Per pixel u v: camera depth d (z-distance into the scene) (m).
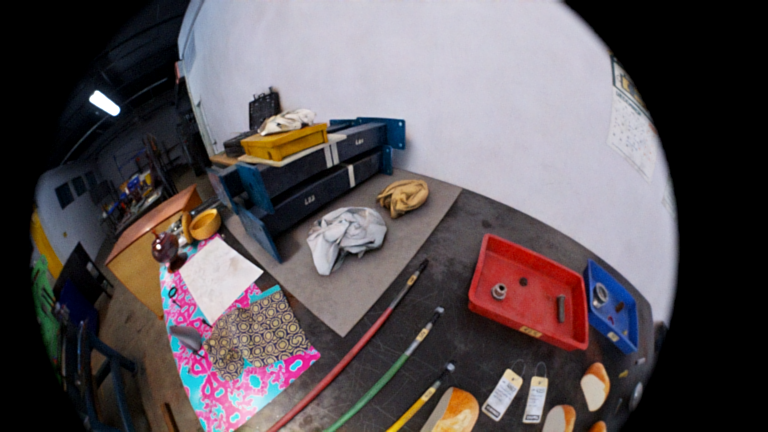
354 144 0.667
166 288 0.501
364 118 0.796
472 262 0.468
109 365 0.585
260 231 0.471
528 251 0.397
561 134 0.348
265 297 0.443
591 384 0.121
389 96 0.744
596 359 0.167
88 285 1.086
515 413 0.194
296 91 1.059
